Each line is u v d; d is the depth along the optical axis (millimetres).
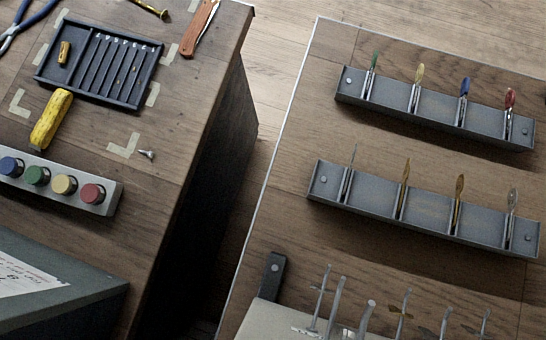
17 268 392
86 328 420
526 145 555
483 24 1672
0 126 605
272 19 1645
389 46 646
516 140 558
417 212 481
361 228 536
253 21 1638
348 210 532
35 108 620
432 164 574
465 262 521
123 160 596
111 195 547
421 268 517
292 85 1536
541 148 587
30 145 585
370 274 512
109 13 694
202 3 698
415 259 521
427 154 579
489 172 571
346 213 543
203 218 888
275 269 493
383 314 493
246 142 1194
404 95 580
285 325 380
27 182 525
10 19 681
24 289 344
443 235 483
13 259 415
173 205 574
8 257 414
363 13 1671
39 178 528
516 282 511
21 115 613
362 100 573
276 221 535
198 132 619
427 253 525
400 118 594
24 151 592
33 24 679
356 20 1657
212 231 1039
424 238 533
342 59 634
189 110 632
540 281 512
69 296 380
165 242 570
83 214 561
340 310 493
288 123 591
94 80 639
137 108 617
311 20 1649
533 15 1698
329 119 595
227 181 1060
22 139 599
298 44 1605
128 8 699
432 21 1668
